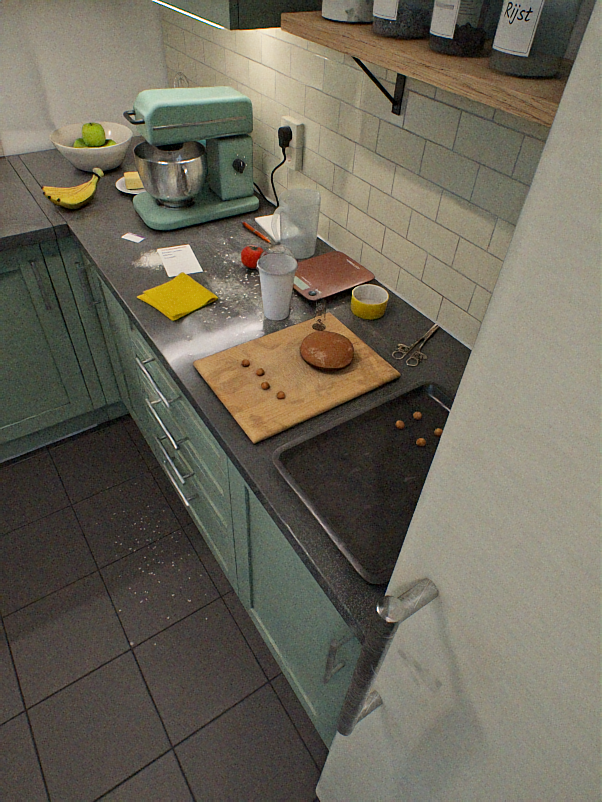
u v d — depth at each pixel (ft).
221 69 5.463
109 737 4.577
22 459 6.691
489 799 1.627
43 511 6.162
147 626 5.270
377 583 2.485
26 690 4.810
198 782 4.377
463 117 3.260
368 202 4.294
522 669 1.230
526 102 2.141
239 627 5.309
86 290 5.245
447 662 1.530
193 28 5.638
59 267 5.321
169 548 5.895
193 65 5.939
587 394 0.819
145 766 4.443
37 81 5.891
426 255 3.961
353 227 4.578
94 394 6.548
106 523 6.086
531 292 0.836
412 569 1.502
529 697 1.248
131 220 5.139
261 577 4.040
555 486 0.942
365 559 2.637
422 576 1.468
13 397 5.964
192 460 4.485
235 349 3.698
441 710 1.683
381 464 3.079
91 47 5.980
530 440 0.952
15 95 5.857
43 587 5.508
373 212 4.287
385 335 3.992
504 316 0.899
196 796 4.310
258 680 4.959
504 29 2.246
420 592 1.406
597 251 0.724
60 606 5.374
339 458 3.097
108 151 5.622
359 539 2.717
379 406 3.346
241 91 5.294
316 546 2.686
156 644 5.150
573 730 1.154
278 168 5.240
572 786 1.233
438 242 3.812
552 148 0.727
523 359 0.898
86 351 6.103
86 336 5.982
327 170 4.592
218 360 3.605
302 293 4.223
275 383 3.465
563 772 1.243
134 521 6.121
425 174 3.682
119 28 6.019
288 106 4.728
